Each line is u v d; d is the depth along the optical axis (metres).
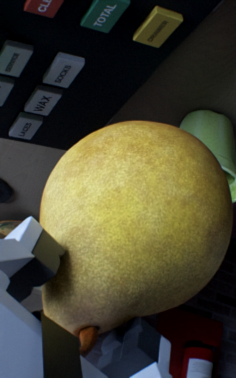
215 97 0.611
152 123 0.203
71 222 0.178
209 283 2.918
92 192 0.181
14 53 0.487
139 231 0.174
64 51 0.501
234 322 2.895
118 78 0.544
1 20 0.457
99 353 2.483
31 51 0.487
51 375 0.108
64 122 0.615
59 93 0.552
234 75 0.575
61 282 0.166
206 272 0.192
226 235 0.195
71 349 0.123
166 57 0.517
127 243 0.172
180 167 0.184
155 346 0.171
